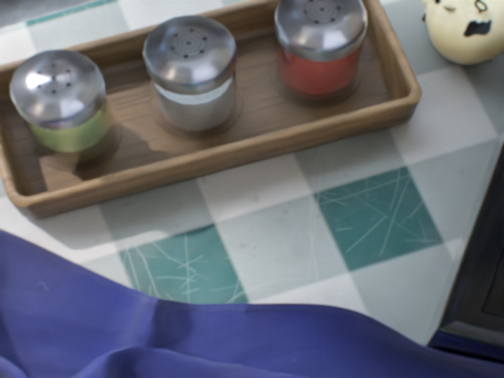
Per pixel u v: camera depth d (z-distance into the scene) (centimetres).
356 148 65.6
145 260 63.9
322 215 64.5
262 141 62.4
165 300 61.2
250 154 63.5
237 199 64.8
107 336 62.5
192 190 65.0
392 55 64.2
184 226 64.4
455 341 56.3
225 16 64.8
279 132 62.5
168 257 63.9
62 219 64.6
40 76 58.1
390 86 66.0
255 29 66.9
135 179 62.2
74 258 63.9
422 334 62.5
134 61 66.5
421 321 62.7
